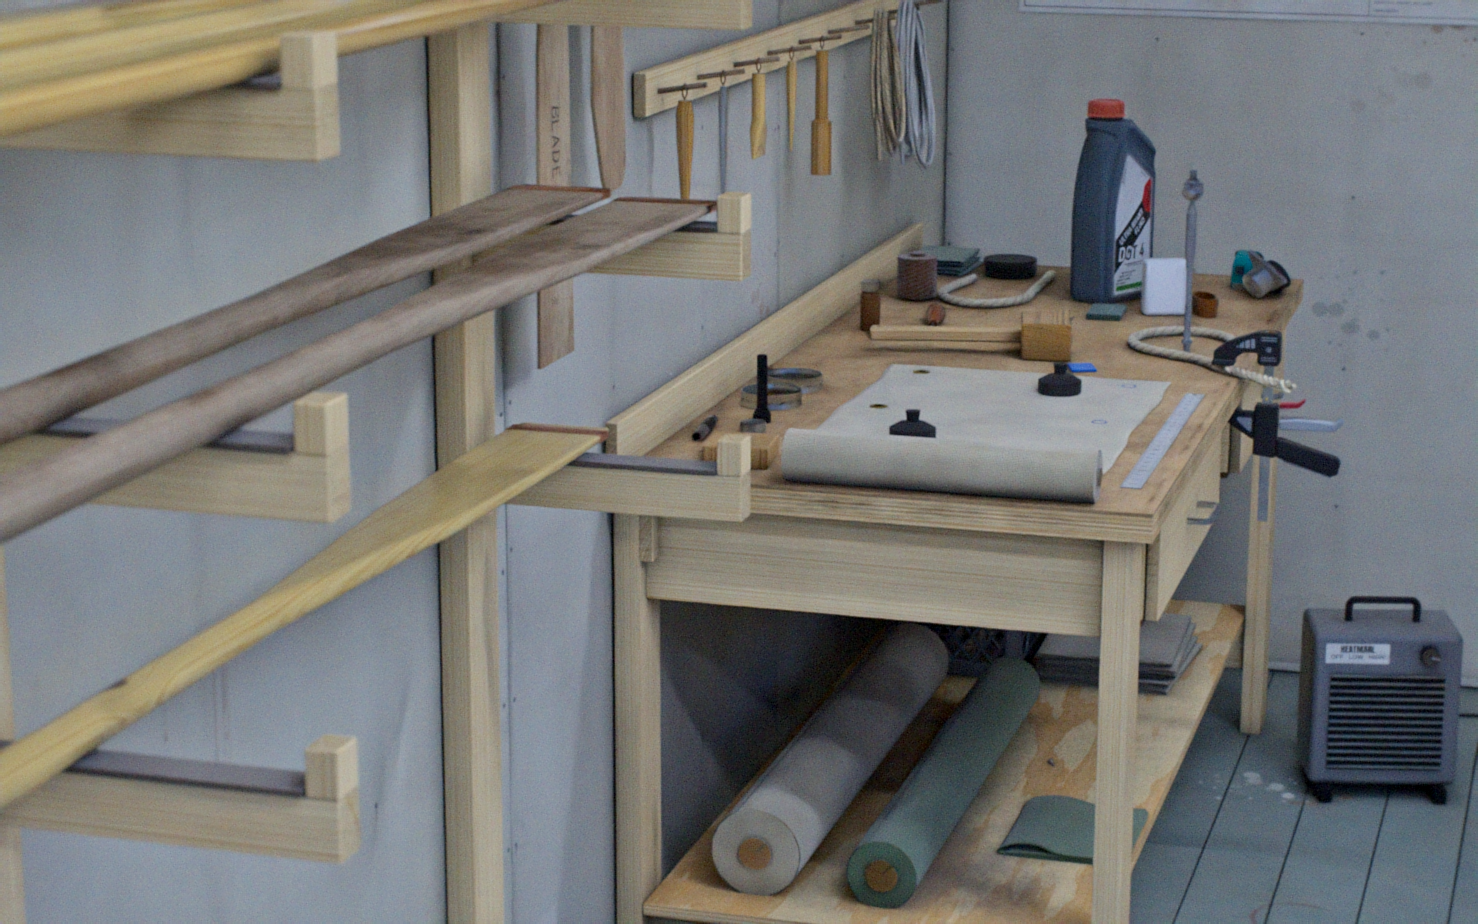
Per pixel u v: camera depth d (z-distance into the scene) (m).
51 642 2.590
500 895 3.612
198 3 2.463
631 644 4.079
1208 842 5.032
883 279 5.381
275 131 2.201
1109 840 3.951
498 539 3.634
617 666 4.092
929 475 3.879
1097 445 4.166
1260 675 5.556
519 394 3.670
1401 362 5.749
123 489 2.306
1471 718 5.682
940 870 4.291
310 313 2.737
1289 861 4.949
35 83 1.966
